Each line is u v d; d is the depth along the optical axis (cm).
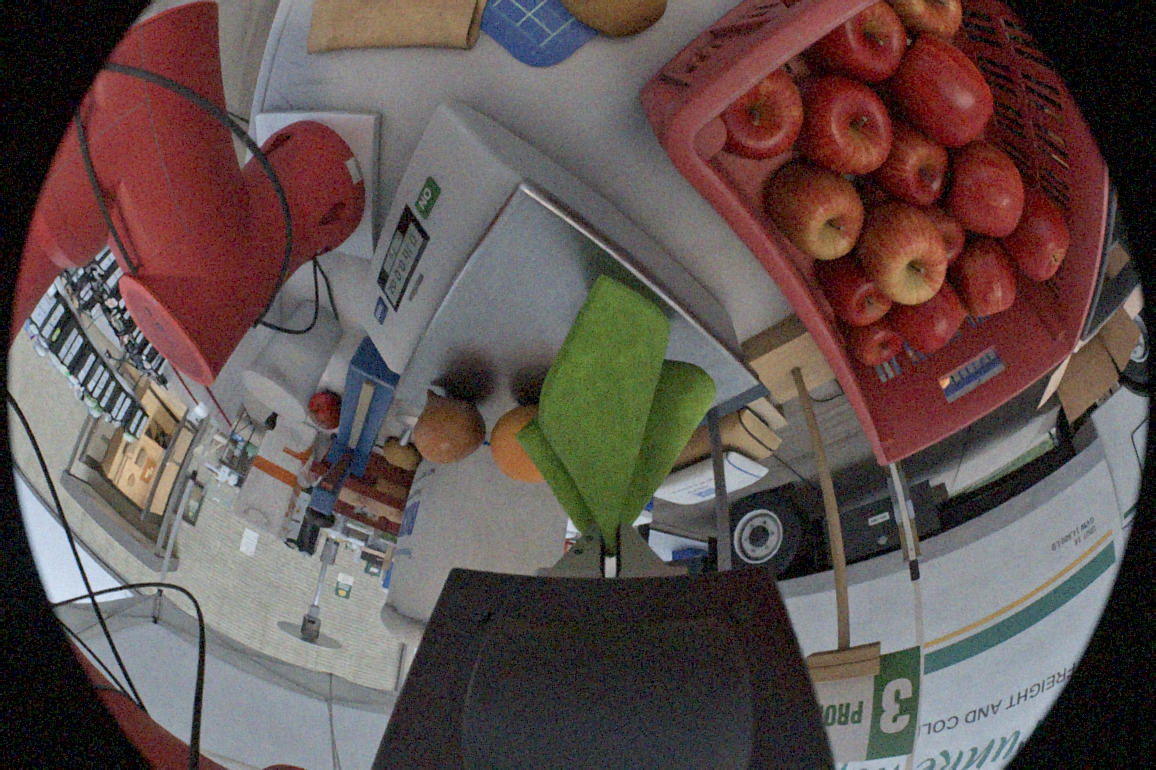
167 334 11.5
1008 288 12.2
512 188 19.4
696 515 331.9
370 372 41.6
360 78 17.7
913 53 6.4
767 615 6.9
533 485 56.9
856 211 17.1
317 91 17.6
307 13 10.8
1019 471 120.3
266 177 16.1
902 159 13.0
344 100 19.0
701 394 20.7
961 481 264.9
